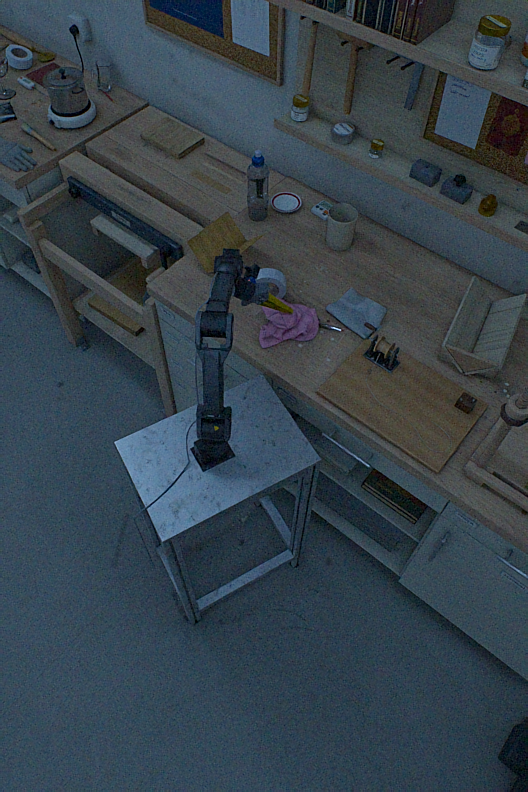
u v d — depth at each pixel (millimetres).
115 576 2353
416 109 1771
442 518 1738
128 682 2144
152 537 2198
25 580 2342
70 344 2992
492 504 1569
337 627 2253
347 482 2116
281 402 1766
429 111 1729
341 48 1805
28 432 2710
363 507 2266
